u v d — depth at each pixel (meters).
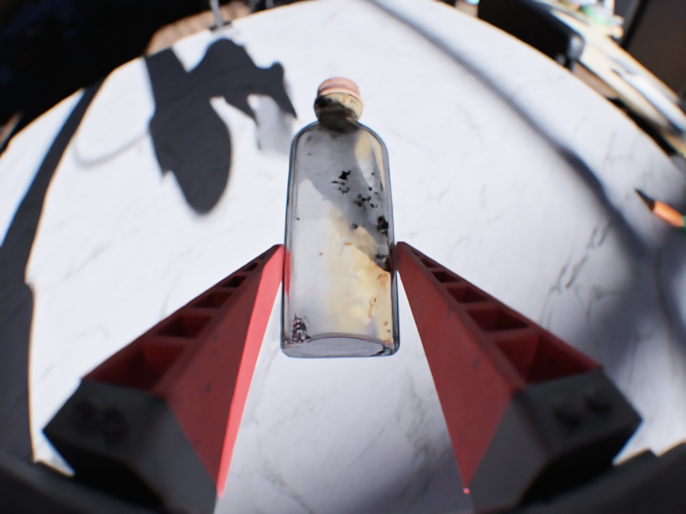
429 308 0.082
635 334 0.207
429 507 0.160
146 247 0.269
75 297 0.242
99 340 0.221
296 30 0.521
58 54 3.761
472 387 0.051
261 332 0.091
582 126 0.359
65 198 0.316
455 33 0.512
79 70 2.702
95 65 2.648
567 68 0.585
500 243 0.260
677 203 0.288
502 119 0.354
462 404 0.055
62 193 0.322
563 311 0.225
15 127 2.205
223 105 0.383
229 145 0.336
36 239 0.284
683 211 0.280
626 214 0.276
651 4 1.302
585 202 0.284
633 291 0.228
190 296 0.243
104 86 0.489
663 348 0.196
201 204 0.292
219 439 0.052
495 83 0.404
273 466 0.178
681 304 0.215
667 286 0.227
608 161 0.322
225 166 0.318
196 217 0.284
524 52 0.485
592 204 0.283
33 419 0.176
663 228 0.266
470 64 0.435
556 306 0.228
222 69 0.446
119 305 0.238
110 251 0.268
